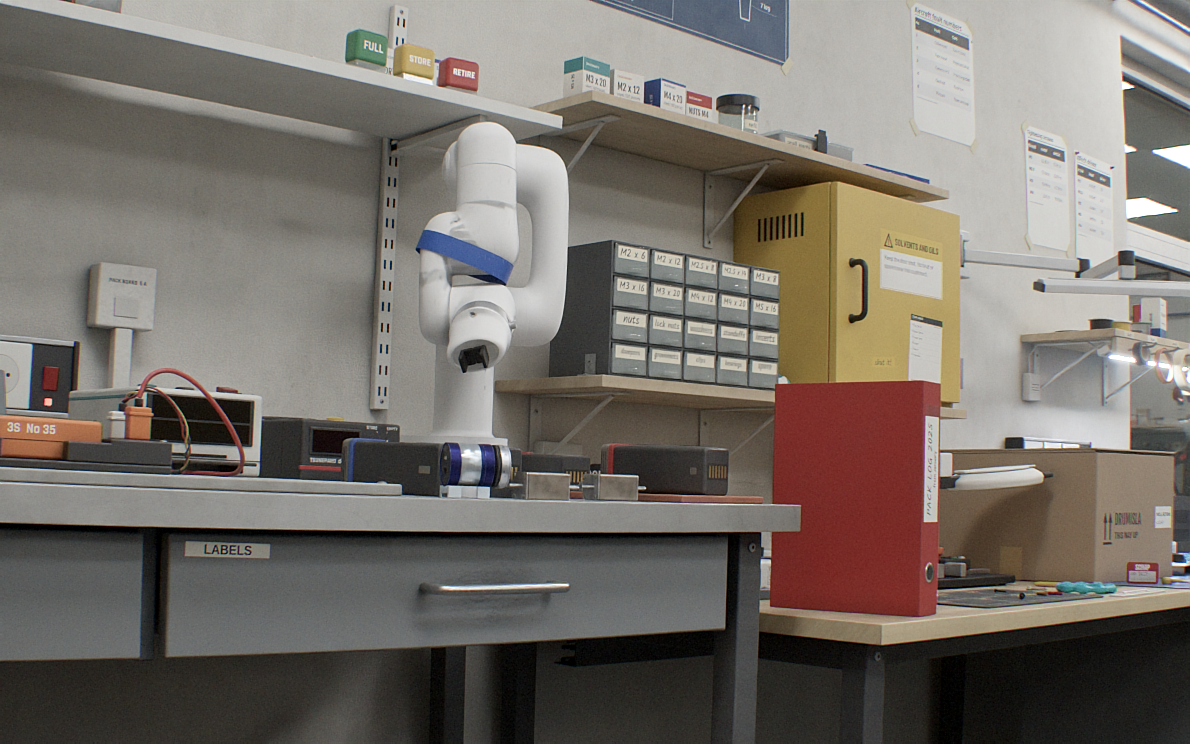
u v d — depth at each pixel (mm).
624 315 2148
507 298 1814
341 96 1925
